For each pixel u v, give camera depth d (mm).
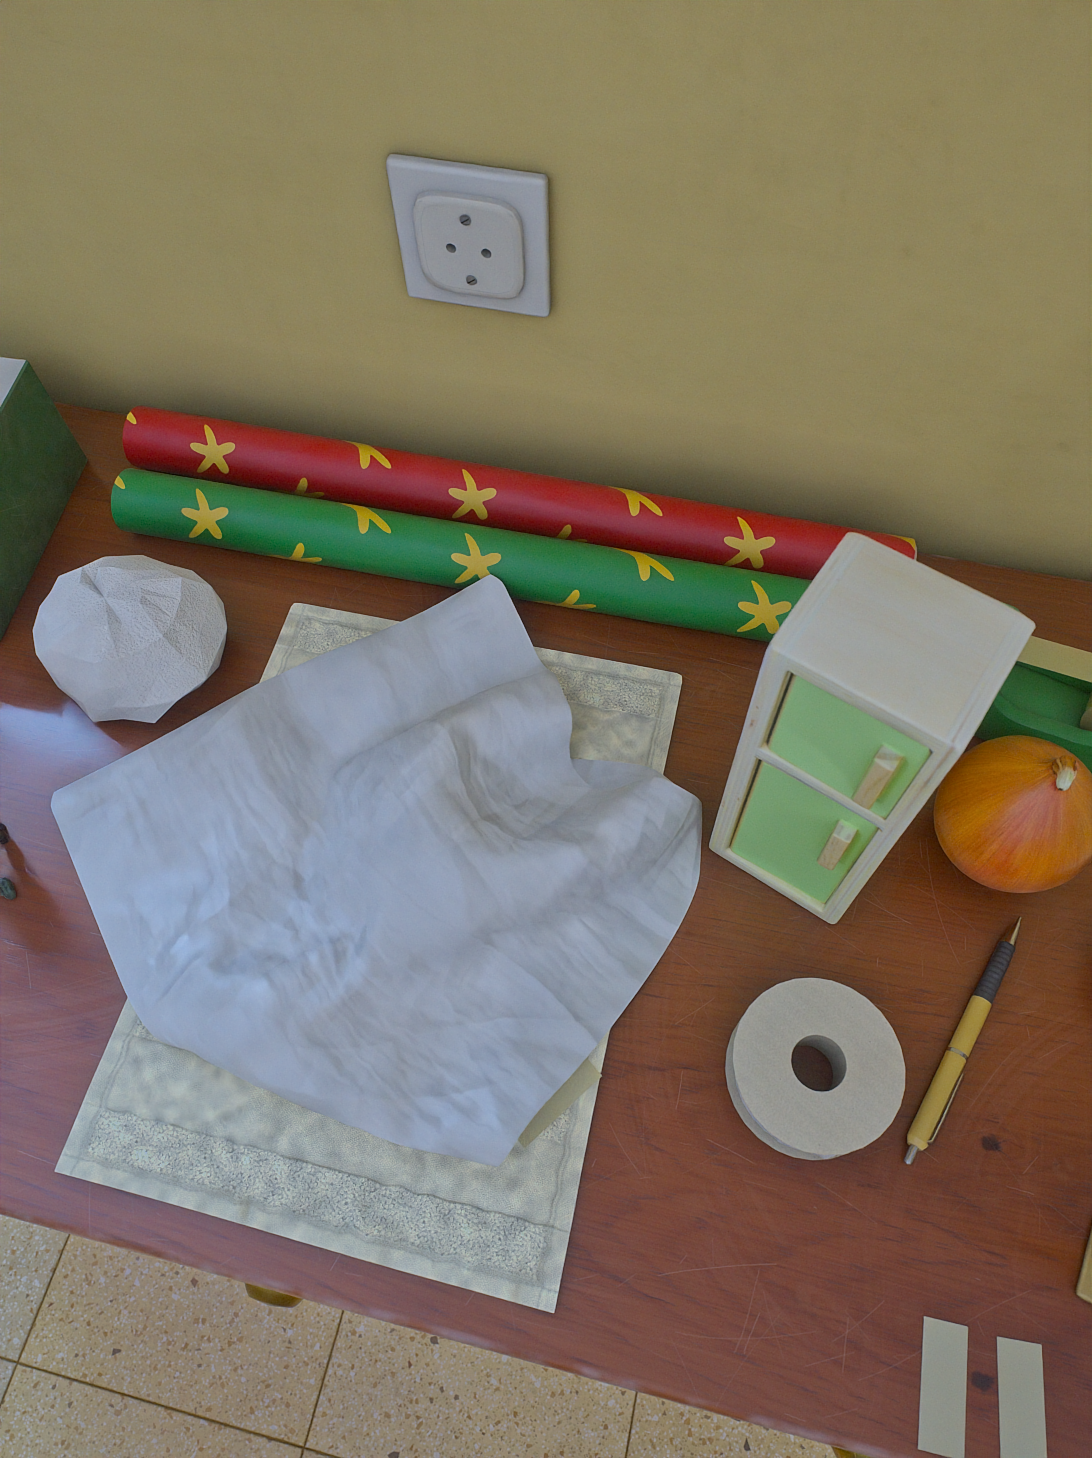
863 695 365
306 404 688
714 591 594
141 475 640
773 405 595
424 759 527
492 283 549
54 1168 491
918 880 551
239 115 511
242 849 551
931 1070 506
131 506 635
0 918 549
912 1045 511
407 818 510
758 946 536
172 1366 1121
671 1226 476
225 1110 498
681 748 589
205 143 530
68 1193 486
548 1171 483
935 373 550
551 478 636
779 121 453
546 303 559
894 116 440
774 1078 478
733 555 617
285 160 528
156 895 544
